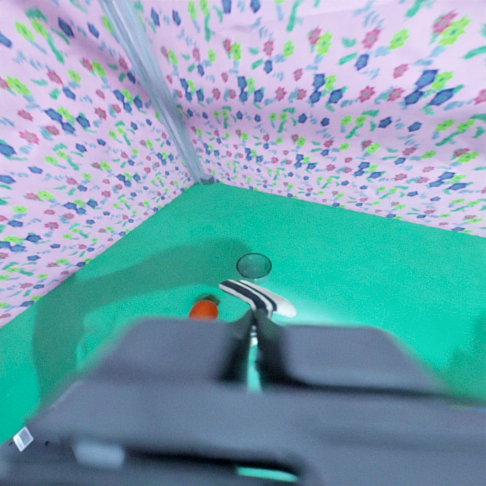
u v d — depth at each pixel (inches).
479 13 6.53
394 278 13.44
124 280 15.50
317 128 12.49
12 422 10.13
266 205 20.15
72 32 9.82
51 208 12.82
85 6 9.76
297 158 15.42
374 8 7.31
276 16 8.57
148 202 19.67
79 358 11.91
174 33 10.85
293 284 13.86
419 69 8.27
